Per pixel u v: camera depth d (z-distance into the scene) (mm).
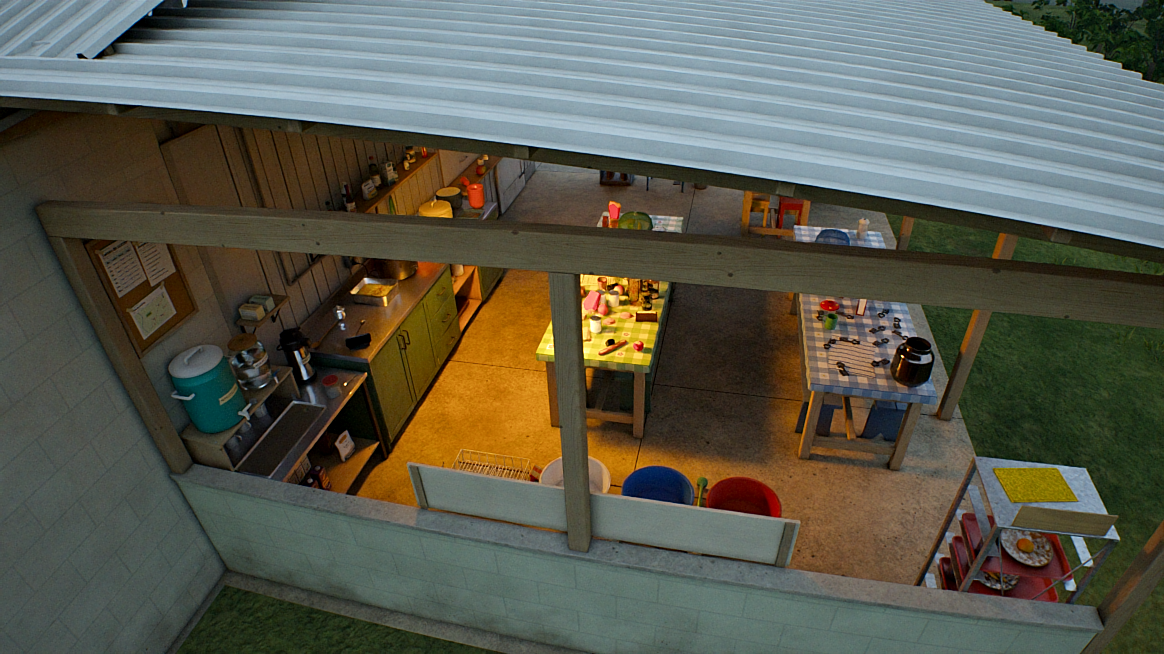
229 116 2068
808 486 4329
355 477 4307
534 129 1602
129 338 3059
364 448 4525
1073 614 2495
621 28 2802
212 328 3651
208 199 3513
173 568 3485
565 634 3370
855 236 5758
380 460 4699
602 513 2882
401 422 4824
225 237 2353
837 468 4449
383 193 4995
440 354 5414
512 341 5894
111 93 1817
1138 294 1677
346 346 4292
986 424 4768
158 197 3172
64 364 2746
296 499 3237
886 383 4039
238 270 3814
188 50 2236
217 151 3533
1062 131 1948
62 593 2794
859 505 4168
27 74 2052
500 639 3510
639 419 4683
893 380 4060
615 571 2941
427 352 5166
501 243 2089
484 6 3117
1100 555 2379
